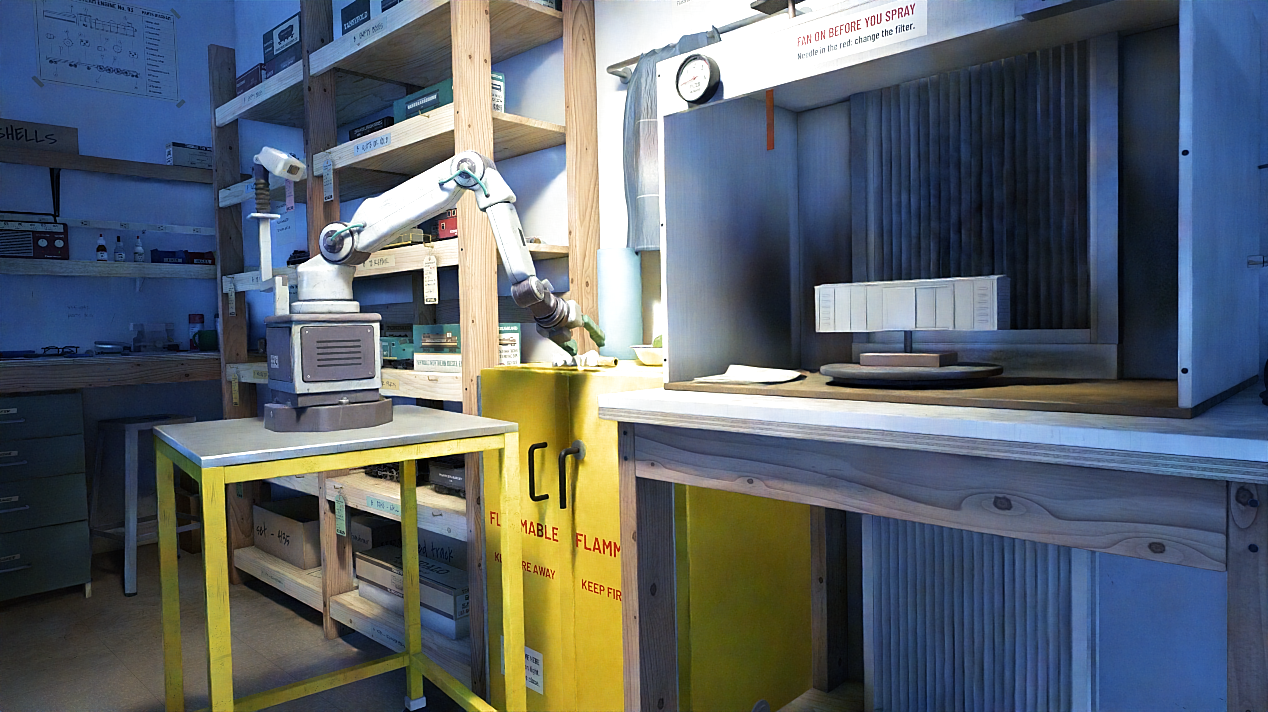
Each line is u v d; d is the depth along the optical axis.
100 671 2.328
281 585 2.778
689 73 1.207
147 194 3.732
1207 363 0.864
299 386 1.417
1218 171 0.907
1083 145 1.201
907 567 1.481
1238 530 0.704
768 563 1.635
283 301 1.674
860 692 1.651
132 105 3.685
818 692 1.655
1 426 2.783
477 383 1.811
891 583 1.502
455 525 1.996
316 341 1.431
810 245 1.547
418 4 2.013
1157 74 1.141
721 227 1.386
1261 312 1.218
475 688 1.954
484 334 1.941
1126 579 1.360
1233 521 0.706
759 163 1.467
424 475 2.525
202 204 3.905
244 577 3.122
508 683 1.513
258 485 3.667
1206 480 0.719
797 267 1.564
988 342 1.299
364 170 2.632
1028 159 1.247
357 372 1.478
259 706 1.697
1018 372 1.254
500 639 1.804
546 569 1.678
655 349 1.621
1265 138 1.206
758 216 1.466
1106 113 1.160
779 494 1.040
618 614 1.530
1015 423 0.808
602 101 2.198
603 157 2.204
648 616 1.249
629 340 1.965
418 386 2.091
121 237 3.657
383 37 2.149
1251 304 1.130
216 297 3.955
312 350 1.427
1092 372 1.181
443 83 2.103
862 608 1.710
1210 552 0.719
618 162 2.164
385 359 2.398
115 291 3.642
